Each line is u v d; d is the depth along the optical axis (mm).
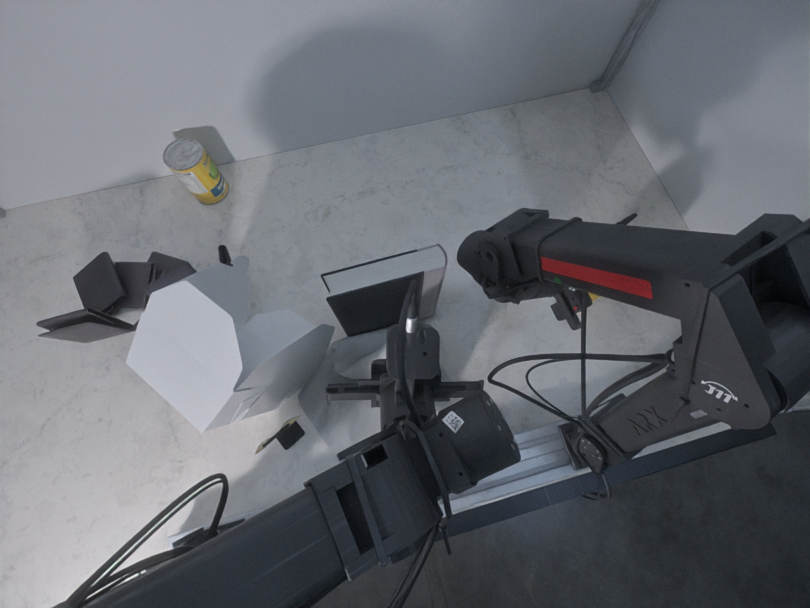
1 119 597
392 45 655
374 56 665
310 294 704
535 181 790
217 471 604
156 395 642
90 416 631
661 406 331
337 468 219
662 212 766
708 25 621
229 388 434
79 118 629
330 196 775
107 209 763
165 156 676
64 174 720
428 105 799
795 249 222
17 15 485
